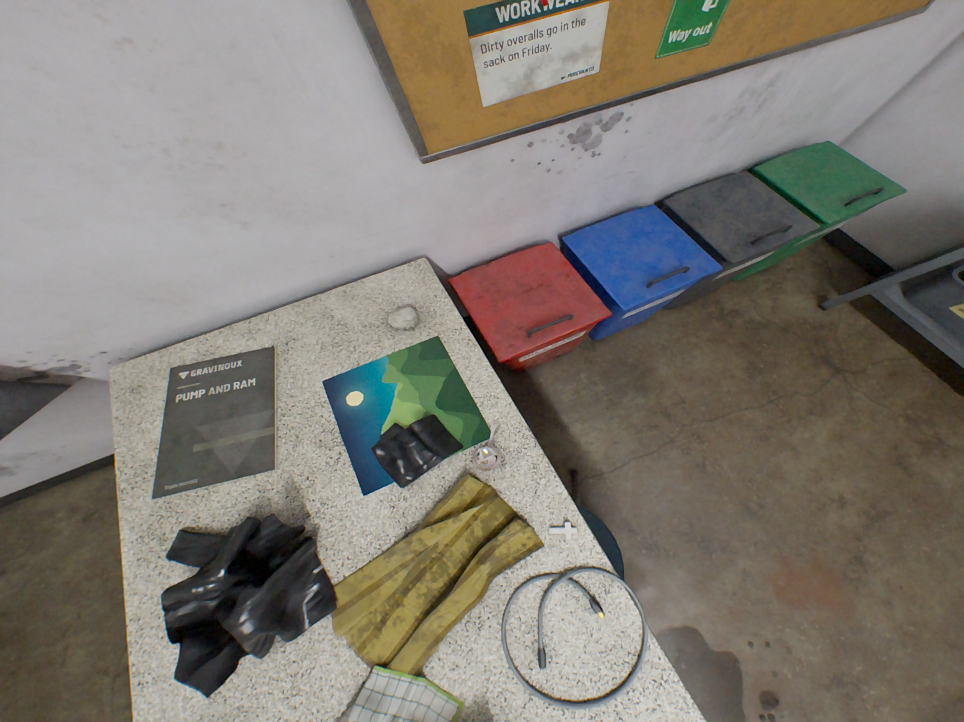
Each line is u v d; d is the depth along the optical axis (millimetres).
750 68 783
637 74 643
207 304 746
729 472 1270
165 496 636
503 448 668
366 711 486
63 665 1058
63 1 311
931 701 992
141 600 570
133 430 694
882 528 1184
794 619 1079
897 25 867
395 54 447
